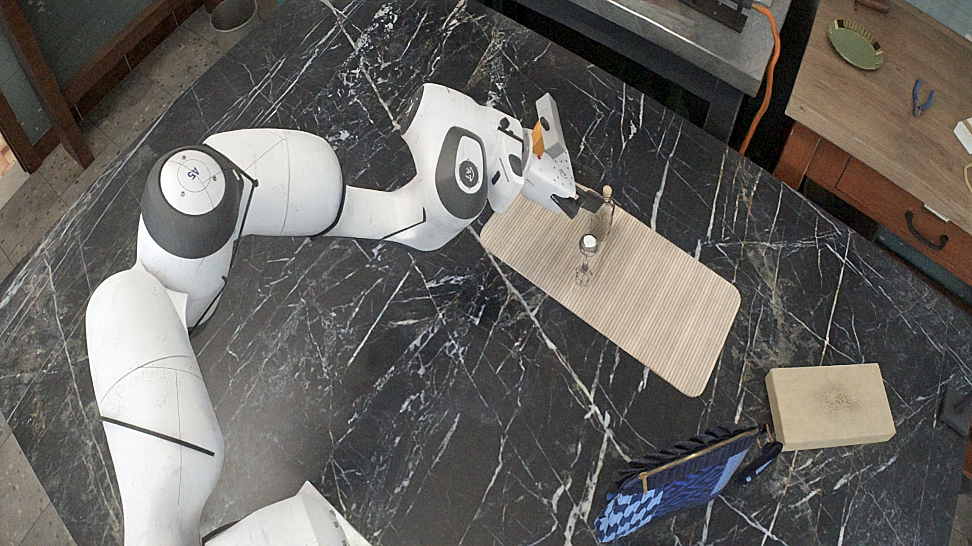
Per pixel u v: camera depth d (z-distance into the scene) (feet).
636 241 3.745
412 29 4.753
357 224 2.889
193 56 8.541
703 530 2.910
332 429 3.186
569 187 3.247
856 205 4.162
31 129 7.258
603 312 3.507
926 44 4.313
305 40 4.718
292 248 3.745
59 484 2.977
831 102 3.906
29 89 7.018
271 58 4.624
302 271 3.663
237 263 3.693
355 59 4.587
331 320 3.502
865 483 2.981
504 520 2.961
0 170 7.560
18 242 6.922
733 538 2.883
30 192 7.334
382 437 3.168
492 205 3.085
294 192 2.360
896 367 3.312
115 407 1.679
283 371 3.345
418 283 3.621
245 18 8.034
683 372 3.319
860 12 4.462
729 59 4.083
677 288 3.581
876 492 2.952
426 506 2.995
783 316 3.497
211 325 3.482
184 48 8.647
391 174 4.023
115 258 3.718
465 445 3.149
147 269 1.986
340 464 3.095
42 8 6.757
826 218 3.858
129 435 1.652
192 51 8.601
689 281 3.604
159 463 1.633
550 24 7.416
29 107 7.113
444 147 2.824
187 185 1.864
